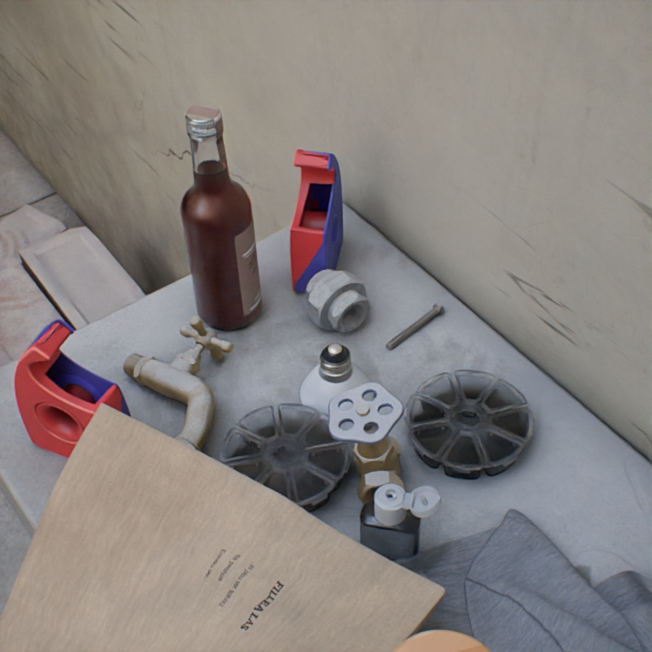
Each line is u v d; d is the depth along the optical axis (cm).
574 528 82.5
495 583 78.8
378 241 106.2
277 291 101.8
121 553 76.1
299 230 96.1
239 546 75.3
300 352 96.3
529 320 92.8
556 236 84.3
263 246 106.4
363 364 95.0
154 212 165.9
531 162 82.7
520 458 87.3
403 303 100.1
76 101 173.7
